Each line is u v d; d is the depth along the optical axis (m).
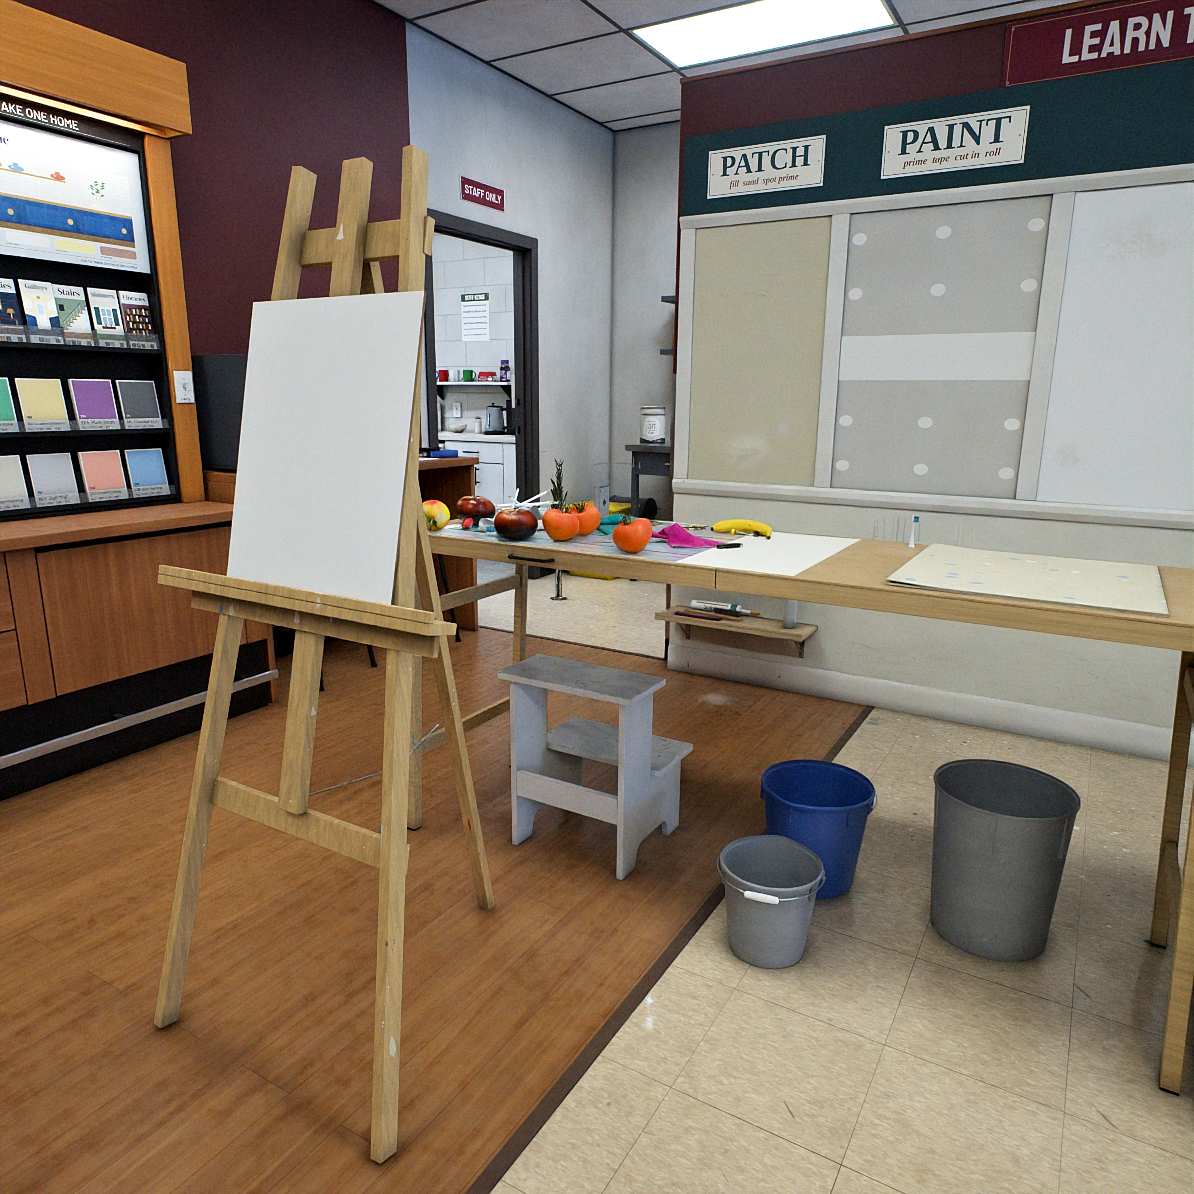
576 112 5.462
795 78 3.206
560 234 5.481
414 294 1.338
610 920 2.005
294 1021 1.672
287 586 1.472
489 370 6.789
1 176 2.611
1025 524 3.016
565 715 3.287
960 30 2.907
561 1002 1.732
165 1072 1.544
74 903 2.050
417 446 1.380
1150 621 1.374
